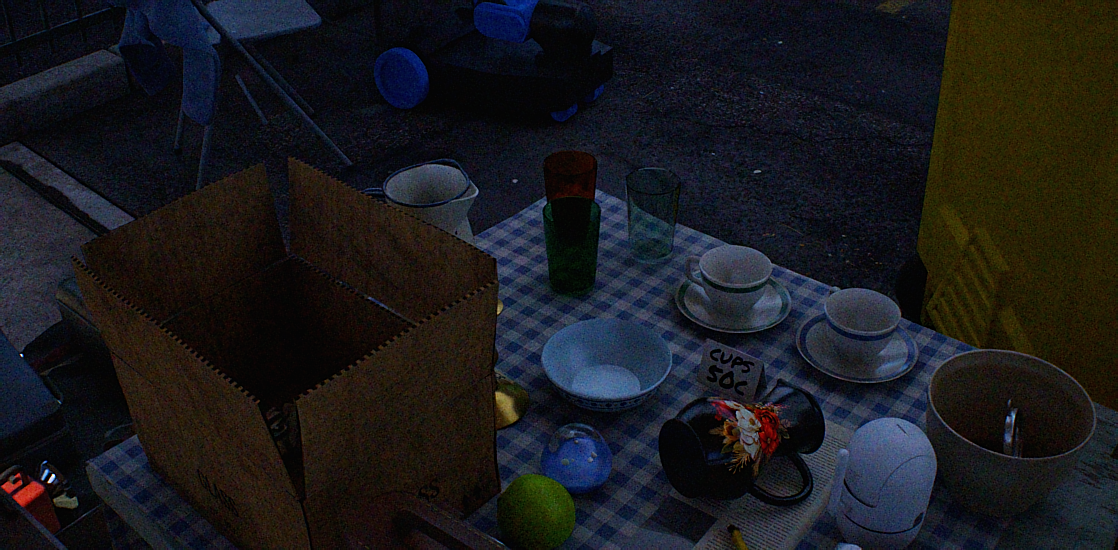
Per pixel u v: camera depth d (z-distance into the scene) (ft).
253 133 11.398
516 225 4.888
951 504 3.422
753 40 13.400
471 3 12.536
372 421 2.872
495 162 10.765
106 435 6.962
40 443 6.939
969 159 7.057
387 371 2.820
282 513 2.940
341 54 13.167
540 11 11.172
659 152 10.909
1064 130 5.580
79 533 6.312
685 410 3.404
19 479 6.519
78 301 7.879
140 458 3.636
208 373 2.716
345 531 2.694
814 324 4.174
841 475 3.074
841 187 10.295
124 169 10.784
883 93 12.087
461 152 10.953
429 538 2.661
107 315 3.110
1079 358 5.555
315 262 3.690
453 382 3.092
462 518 2.786
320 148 11.076
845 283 8.951
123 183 10.537
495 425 3.358
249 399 2.591
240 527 3.207
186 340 3.545
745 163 10.704
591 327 4.038
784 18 14.048
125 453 3.656
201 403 2.911
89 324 7.804
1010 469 3.131
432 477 3.207
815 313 4.214
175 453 3.339
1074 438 3.355
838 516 3.253
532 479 3.249
